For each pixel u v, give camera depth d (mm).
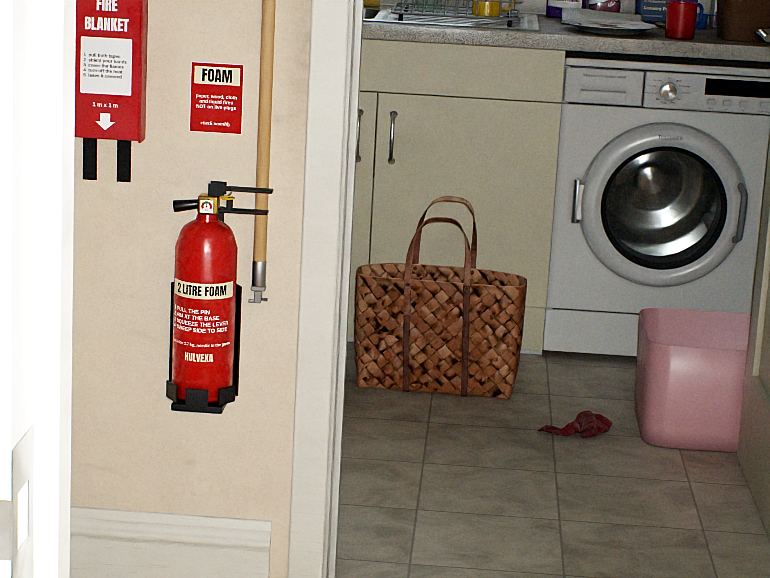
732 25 4913
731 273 5026
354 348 4748
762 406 4003
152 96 3160
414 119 4952
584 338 5100
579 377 4944
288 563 3333
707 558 3714
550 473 4171
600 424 4469
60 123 965
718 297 5045
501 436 4415
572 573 3600
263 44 3092
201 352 3138
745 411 4240
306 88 3139
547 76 4900
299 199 3186
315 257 3192
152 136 3177
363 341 4706
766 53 4823
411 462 4196
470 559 3644
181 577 3345
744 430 4237
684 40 4873
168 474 3323
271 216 3196
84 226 3224
